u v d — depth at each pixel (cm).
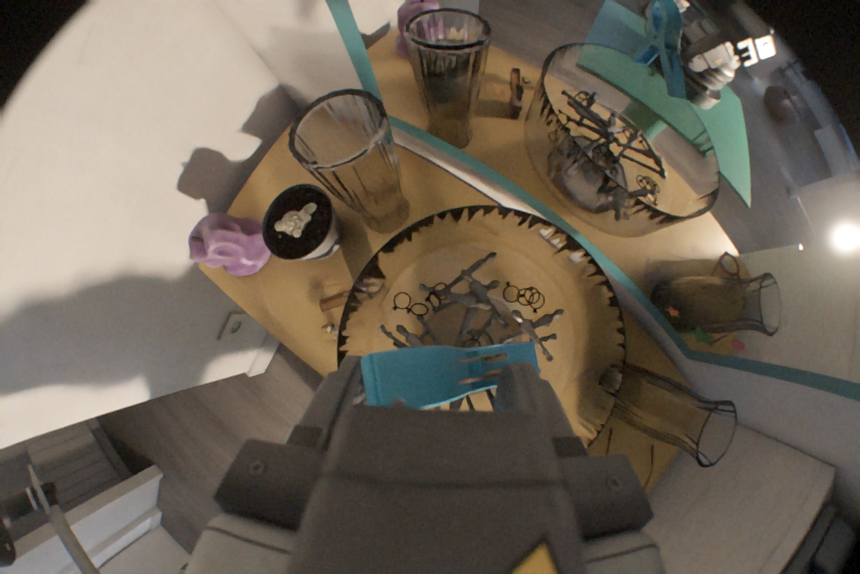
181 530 119.9
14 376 11.9
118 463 116.8
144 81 12.8
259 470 5.5
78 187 14.1
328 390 9.1
